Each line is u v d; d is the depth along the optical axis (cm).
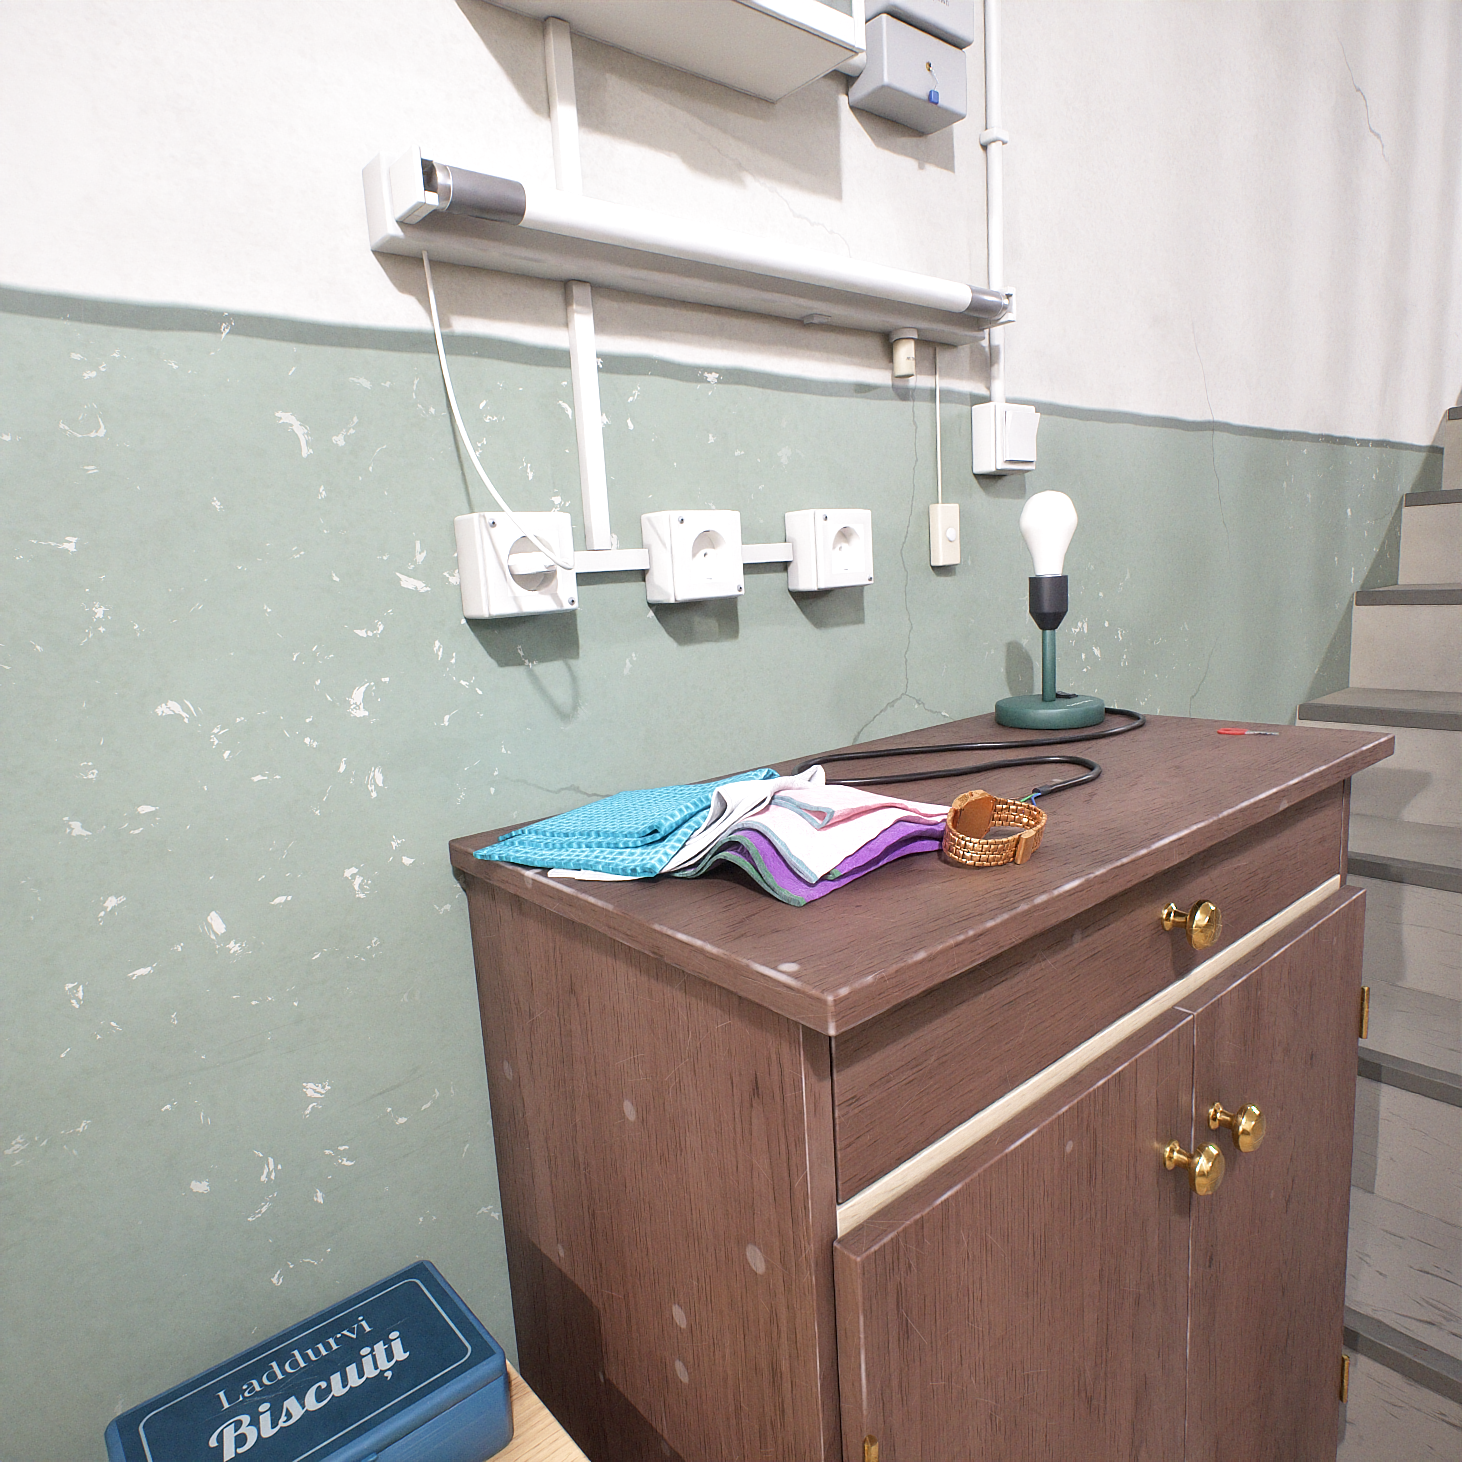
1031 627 116.2
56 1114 56.2
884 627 99.1
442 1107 72.0
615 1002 56.4
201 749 59.4
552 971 62.0
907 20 86.5
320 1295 67.3
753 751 89.0
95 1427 59.0
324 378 62.1
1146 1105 62.9
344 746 65.0
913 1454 49.3
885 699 100.2
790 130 85.1
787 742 91.7
